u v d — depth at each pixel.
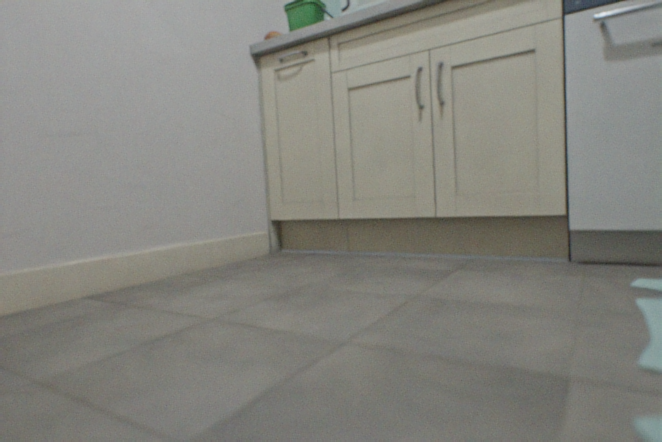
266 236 1.846
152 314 0.957
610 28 1.134
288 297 1.046
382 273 1.285
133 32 1.344
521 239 1.375
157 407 0.519
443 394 0.512
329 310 0.909
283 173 1.812
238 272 1.441
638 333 0.676
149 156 1.386
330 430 0.448
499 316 0.803
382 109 1.539
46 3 1.132
